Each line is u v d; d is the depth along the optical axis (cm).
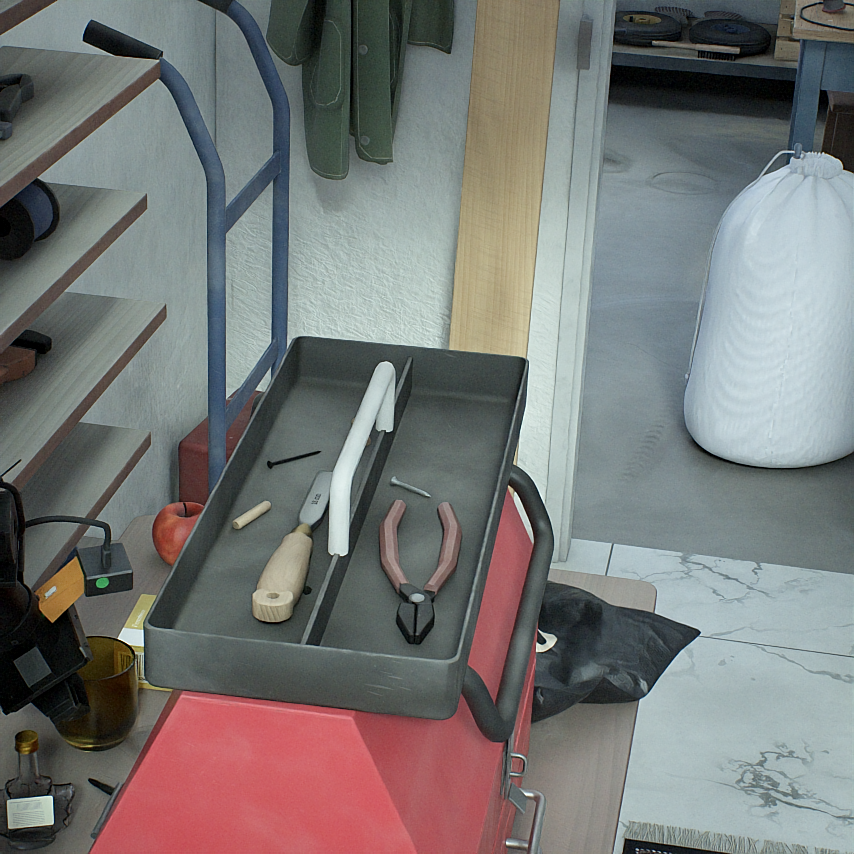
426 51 326.2
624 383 436.8
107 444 253.6
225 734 123.5
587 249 335.3
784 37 624.8
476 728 142.7
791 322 383.2
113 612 200.5
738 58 626.8
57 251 222.1
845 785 301.6
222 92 335.9
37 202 219.4
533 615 146.3
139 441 254.7
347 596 134.0
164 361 326.1
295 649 120.4
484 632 151.1
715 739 311.4
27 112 215.7
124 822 127.8
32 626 168.2
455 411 162.0
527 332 322.2
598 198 335.2
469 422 160.2
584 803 174.5
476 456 154.5
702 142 606.8
